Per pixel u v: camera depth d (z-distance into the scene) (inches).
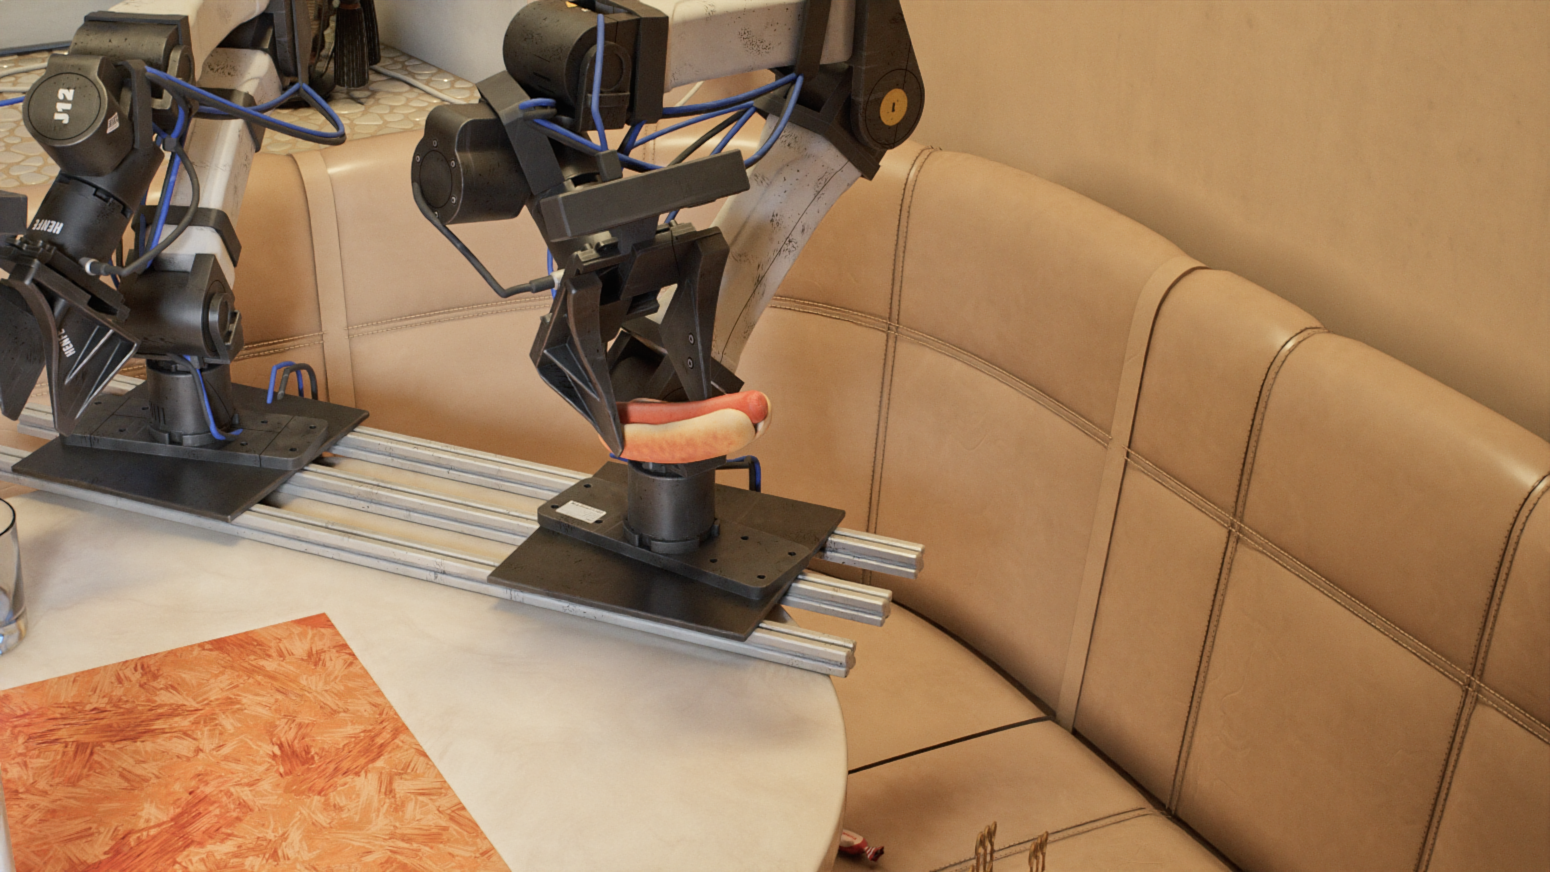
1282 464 69.25
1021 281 79.58
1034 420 80.11
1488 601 62.89
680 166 53.16
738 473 89.33
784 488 88.99
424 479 70.21
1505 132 64.73
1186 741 74.91
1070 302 77.56
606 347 62.10
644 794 55.63
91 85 58.66
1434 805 65.44
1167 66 77.56
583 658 61.15
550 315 55.13
